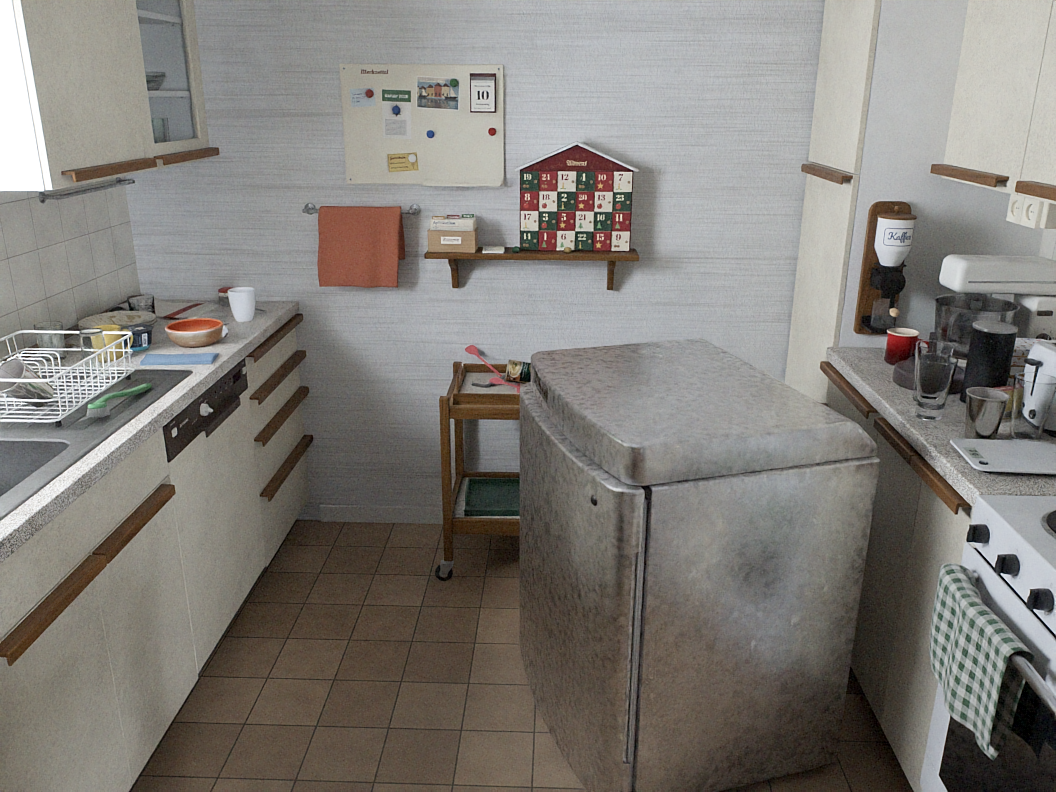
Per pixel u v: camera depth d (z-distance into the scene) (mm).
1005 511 1651
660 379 2198
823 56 2856
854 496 1971
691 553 1889
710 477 1864
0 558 1527
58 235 2730
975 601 1589
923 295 2653
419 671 2637
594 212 3040
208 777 2228
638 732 2011
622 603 1887
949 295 2562
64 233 2763
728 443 1843
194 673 2415
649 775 2060
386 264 3125
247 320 2971
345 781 2217
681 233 3133
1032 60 2054
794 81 2953
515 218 3136
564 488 2025
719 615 1967
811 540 1975
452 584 3102
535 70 2971
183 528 2328
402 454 3454
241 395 2742
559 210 3042
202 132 3024
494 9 2913
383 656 2706
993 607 1636
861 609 2425
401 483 3495
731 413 1969
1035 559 1507
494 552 3318
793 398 2066
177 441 2273
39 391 2063
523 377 3052
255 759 2288
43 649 1695
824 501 1950
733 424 1904
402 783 2212
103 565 1851
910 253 2613
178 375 2404
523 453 2390
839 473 1937
